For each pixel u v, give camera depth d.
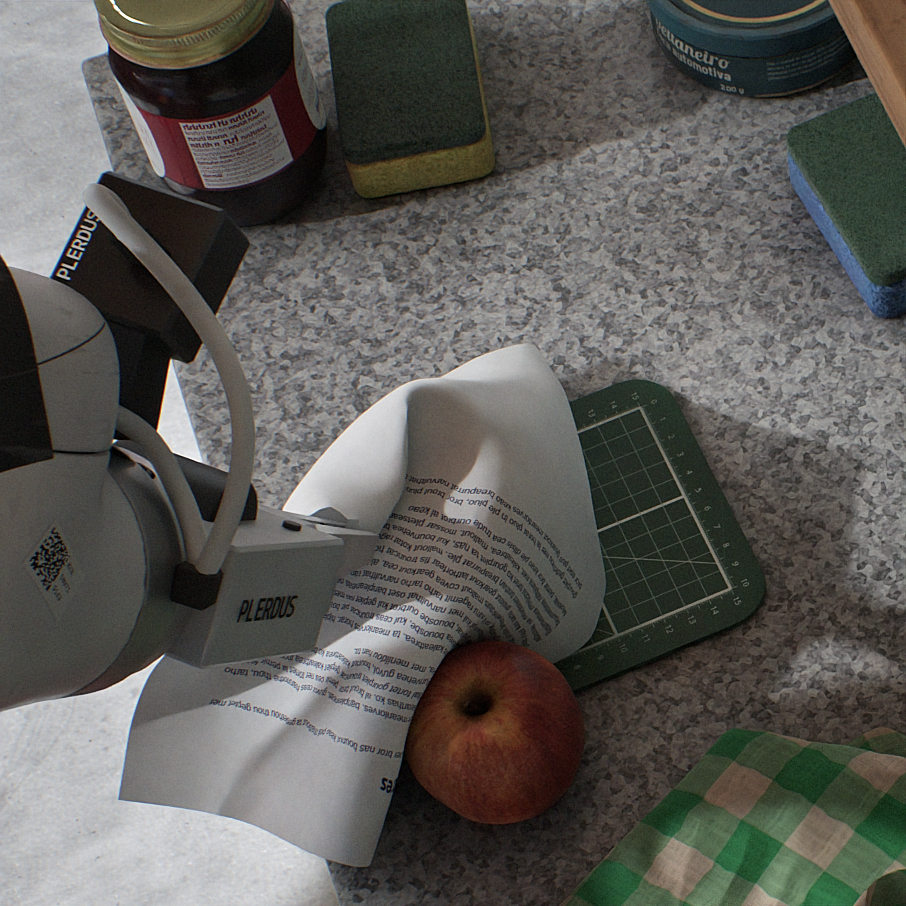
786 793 1.016
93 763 2.031
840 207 1.151
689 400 1.142
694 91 1.233
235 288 1.189
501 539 1.010
